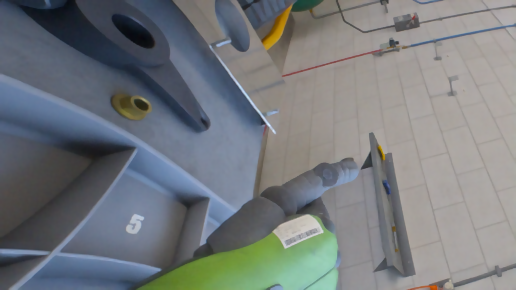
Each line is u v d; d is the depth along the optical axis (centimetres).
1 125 21.0
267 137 219.6
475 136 207.0
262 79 57.0
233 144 49.1
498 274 148.8
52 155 22.4
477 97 230.6
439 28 298.5
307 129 221.3
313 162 201.2
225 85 49.5
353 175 19.5
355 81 252.8
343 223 172.4
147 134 30.4
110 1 27.4
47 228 19.9
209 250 11.0
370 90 243.6
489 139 204.8
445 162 195.1
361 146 207.2
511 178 185.4
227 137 47.5
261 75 56.9
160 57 31.1
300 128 222.6
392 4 344.3
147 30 30.3
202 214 33.3
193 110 36.7
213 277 9.8
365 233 168.2
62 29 25.2
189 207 34.0
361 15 332.7
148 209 28.2
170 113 34.6
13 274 17.8
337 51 286.4
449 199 178.9
